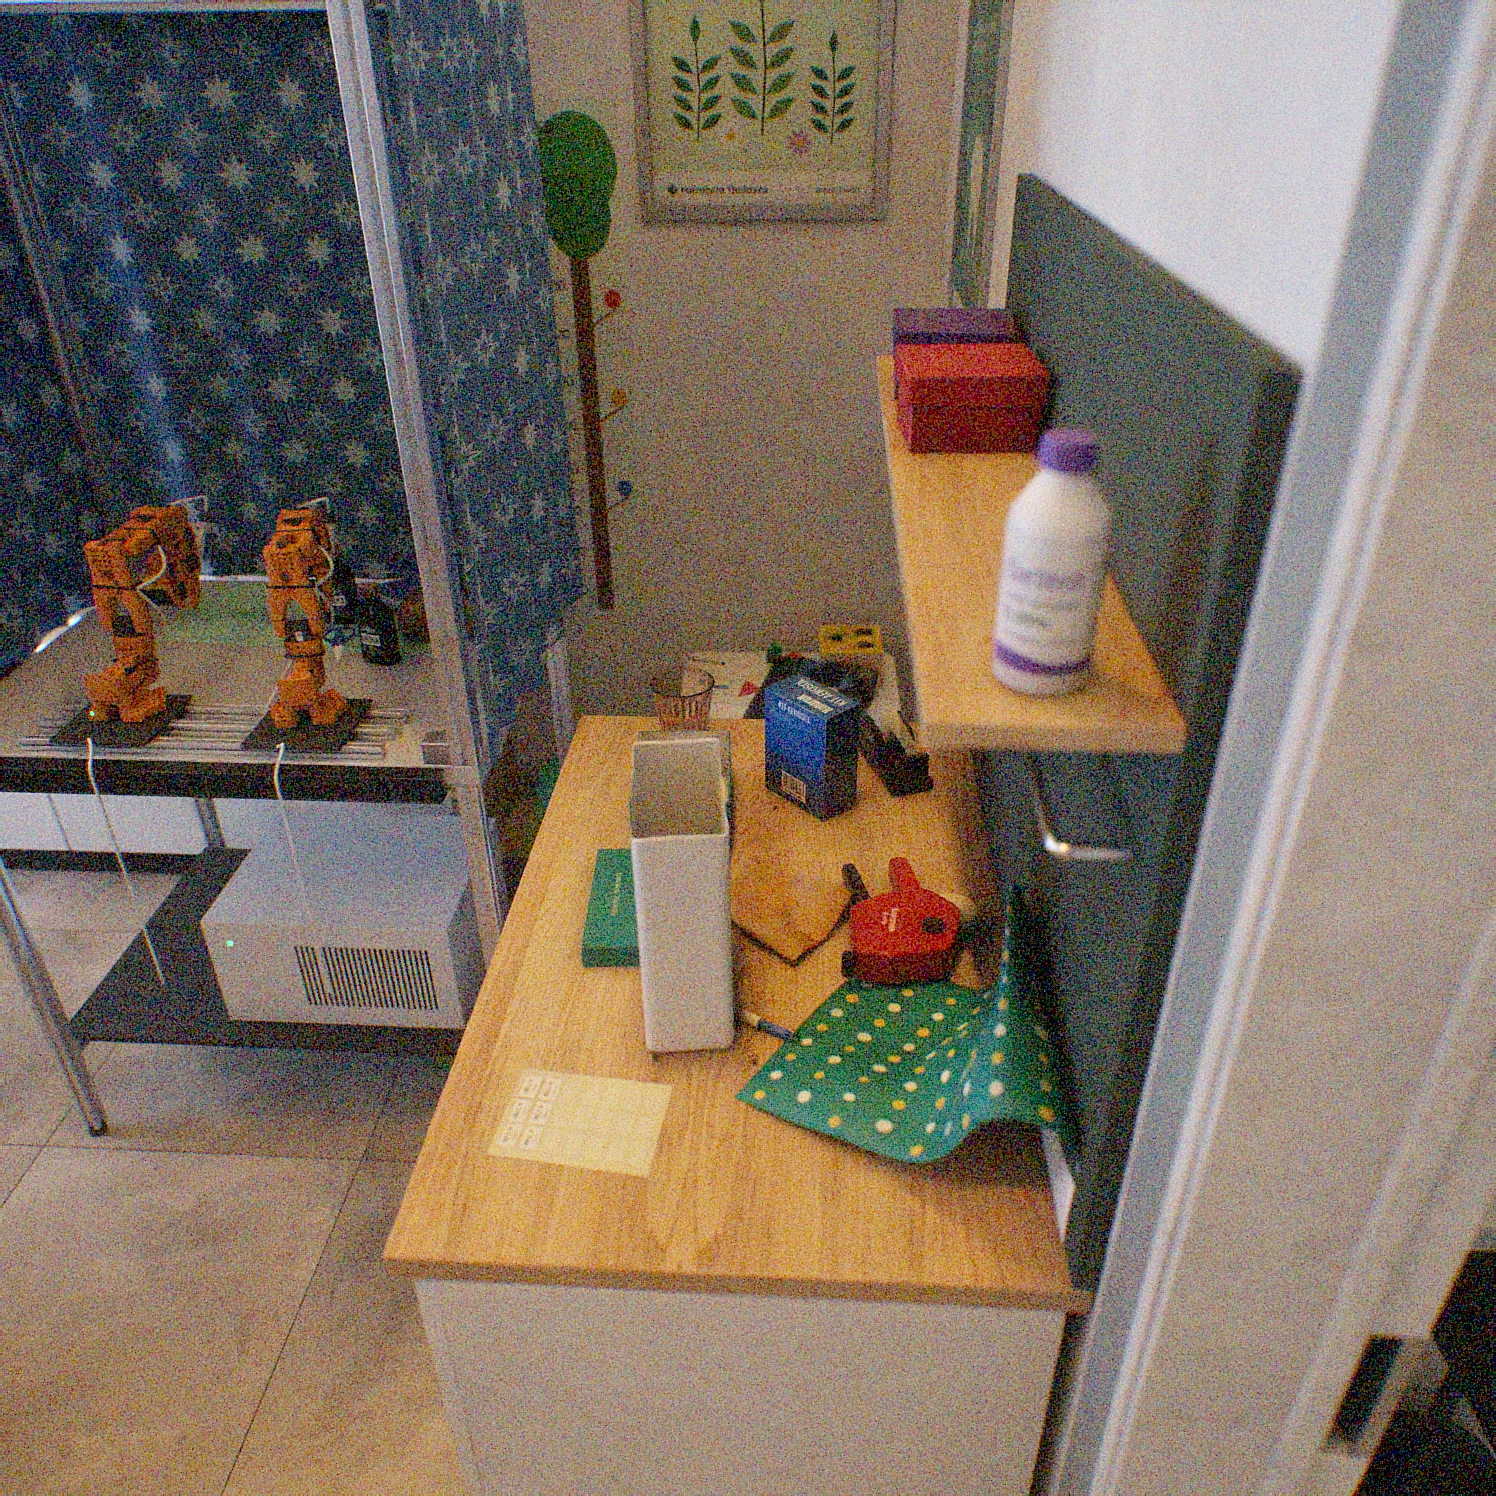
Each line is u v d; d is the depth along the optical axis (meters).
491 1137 1.080
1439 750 0.541
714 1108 1.107
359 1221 2.054
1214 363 0.647
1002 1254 0.972
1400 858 0.573
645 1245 0.982
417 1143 2.196
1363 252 0.492
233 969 2.091
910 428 1.109
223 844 2.638
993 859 1.409
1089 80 1.080
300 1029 2.135
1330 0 0.559
